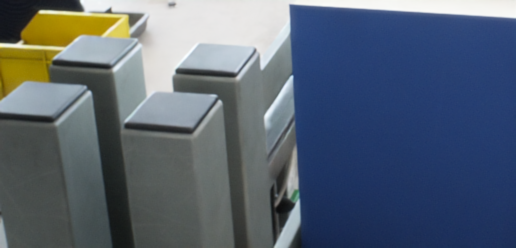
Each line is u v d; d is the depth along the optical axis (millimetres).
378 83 730
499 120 721
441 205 756
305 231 791
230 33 1289
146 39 1275
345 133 751
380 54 721
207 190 608
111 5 1392
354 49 724
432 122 732
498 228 753
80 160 633
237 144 673
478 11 707
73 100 624
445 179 748
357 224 778
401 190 759
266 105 1146
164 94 626
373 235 779
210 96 622
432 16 702
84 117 635
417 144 742
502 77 708
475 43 703
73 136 622
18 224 631
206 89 662
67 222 624
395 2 727
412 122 736
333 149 758
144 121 592
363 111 741
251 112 686
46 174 613
